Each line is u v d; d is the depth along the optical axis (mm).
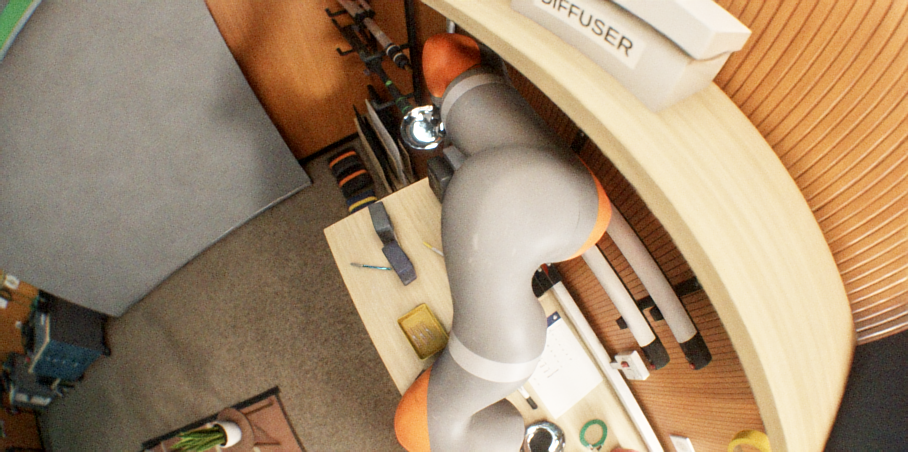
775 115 173
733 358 348
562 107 203
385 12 1032
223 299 1759
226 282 1811
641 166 163
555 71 195
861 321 96
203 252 1898
